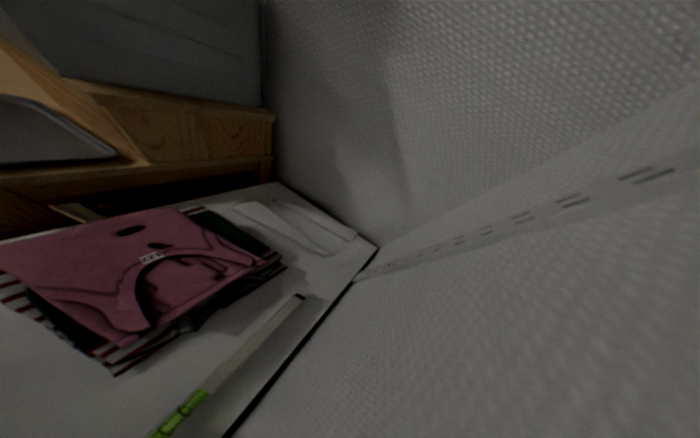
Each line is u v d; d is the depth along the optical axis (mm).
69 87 183
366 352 142
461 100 207
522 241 125
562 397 55
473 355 83
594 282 74
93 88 169
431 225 328
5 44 167
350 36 210
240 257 235
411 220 379
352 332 189
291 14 220
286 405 159
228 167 354
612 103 162
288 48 248
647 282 63
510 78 178
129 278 174
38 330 161
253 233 325
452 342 97
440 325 113
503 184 246
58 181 197
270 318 230
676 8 123
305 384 166
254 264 240
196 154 284
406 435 75
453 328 104
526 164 223
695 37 127
